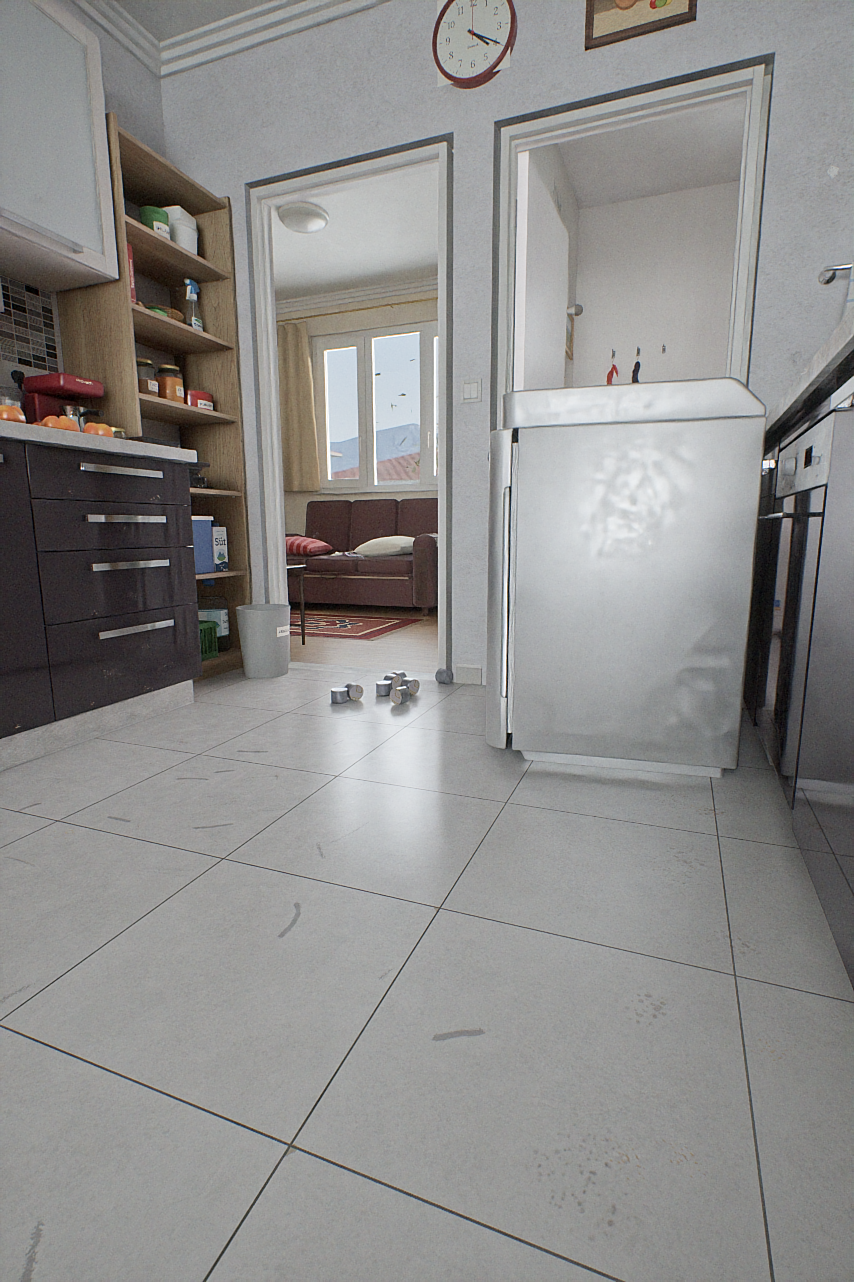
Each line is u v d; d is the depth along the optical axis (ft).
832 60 6.140
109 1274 1.790
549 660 5.438
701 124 10.300
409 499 17.521
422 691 8.205
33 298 7.333
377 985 2.918
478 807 4.778
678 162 11.367
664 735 5.282
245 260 8.816
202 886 3.738
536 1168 2.080
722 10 6.392
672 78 6.661
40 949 3.182
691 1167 2.080
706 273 12.392
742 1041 2.589
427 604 14.999
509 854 4.086
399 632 12.913
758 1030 2.646
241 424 9.187
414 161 7.812
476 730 6.605
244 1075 2.441
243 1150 2.145
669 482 4.942
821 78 6.193
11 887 3.738
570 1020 2.705
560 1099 2.331
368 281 16.743
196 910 3.502
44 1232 1.898
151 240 7.640
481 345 7.817
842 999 2.817
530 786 5.163
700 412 4.842
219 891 3.685
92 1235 1.889
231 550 9.562
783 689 4.251
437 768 5.562
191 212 8.763
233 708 7.469
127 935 3.289
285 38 8.092
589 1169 2.076
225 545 9.391
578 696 5.423
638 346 13.046
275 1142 2.173
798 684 3.767
